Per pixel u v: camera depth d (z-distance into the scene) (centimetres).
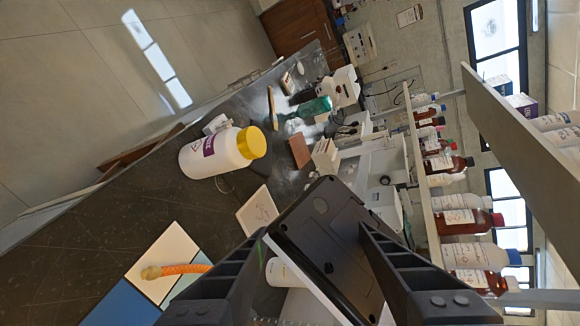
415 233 438.5
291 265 14.5
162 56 155.7
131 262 39.4
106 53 126.7
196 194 52.7
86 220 35.5
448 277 9.3
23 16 101.3
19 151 92.3
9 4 98.3
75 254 33.7
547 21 237.2
